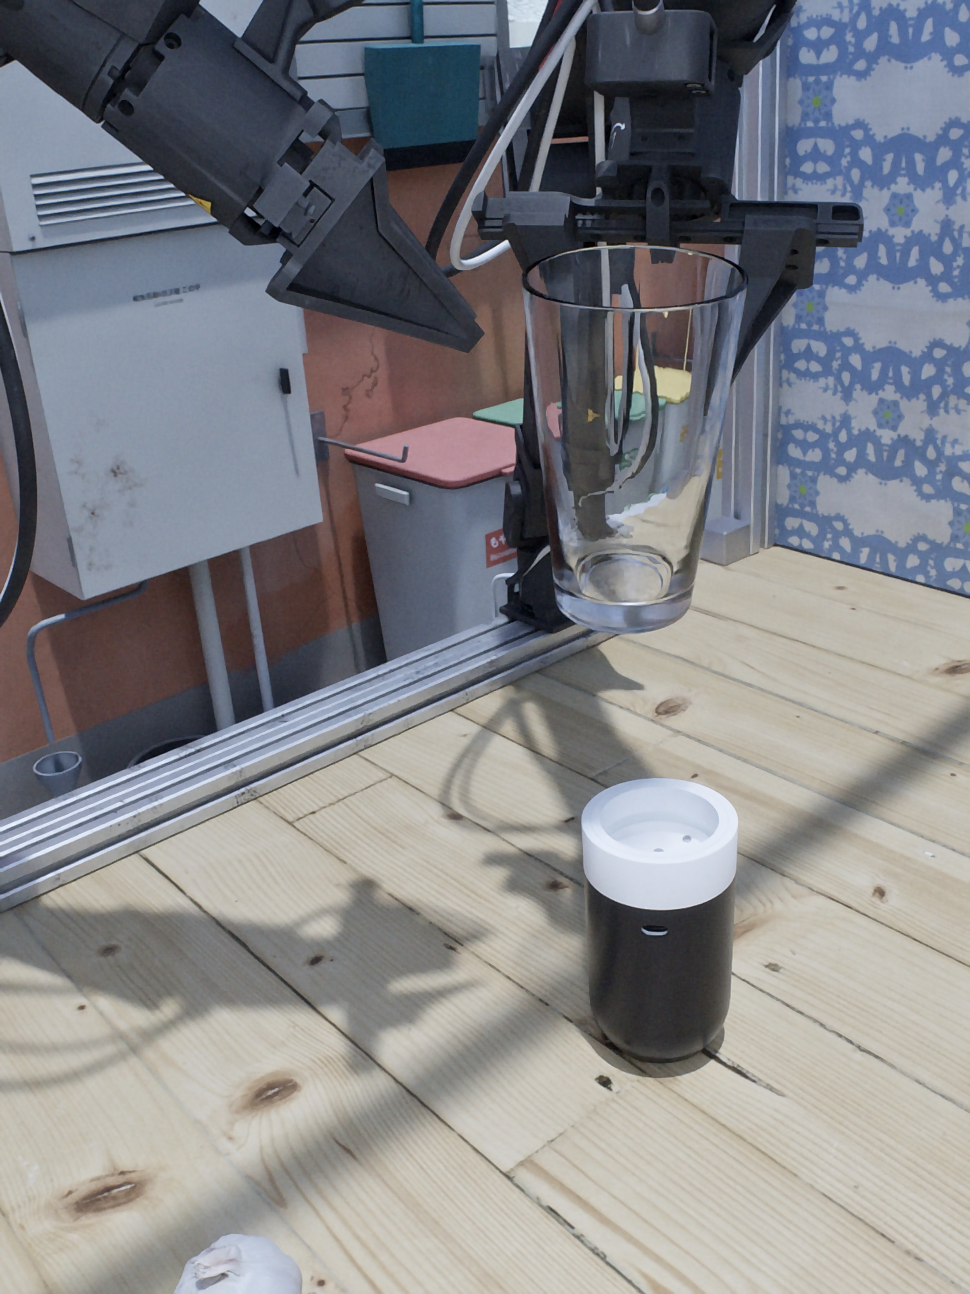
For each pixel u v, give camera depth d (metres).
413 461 2.294
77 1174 0.562
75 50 0.404
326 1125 0.581
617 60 0.448
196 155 0.423
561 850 0.780
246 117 0.419
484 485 2.231
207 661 2.311
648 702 0.955
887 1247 0.497
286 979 0.682
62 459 1.829
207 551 2.047
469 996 0.659
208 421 1.979
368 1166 0.557
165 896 0.762
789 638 1.044
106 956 0.711
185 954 0.708
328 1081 0.608
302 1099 0.598
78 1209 0.543
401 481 2.295
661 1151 0.553
